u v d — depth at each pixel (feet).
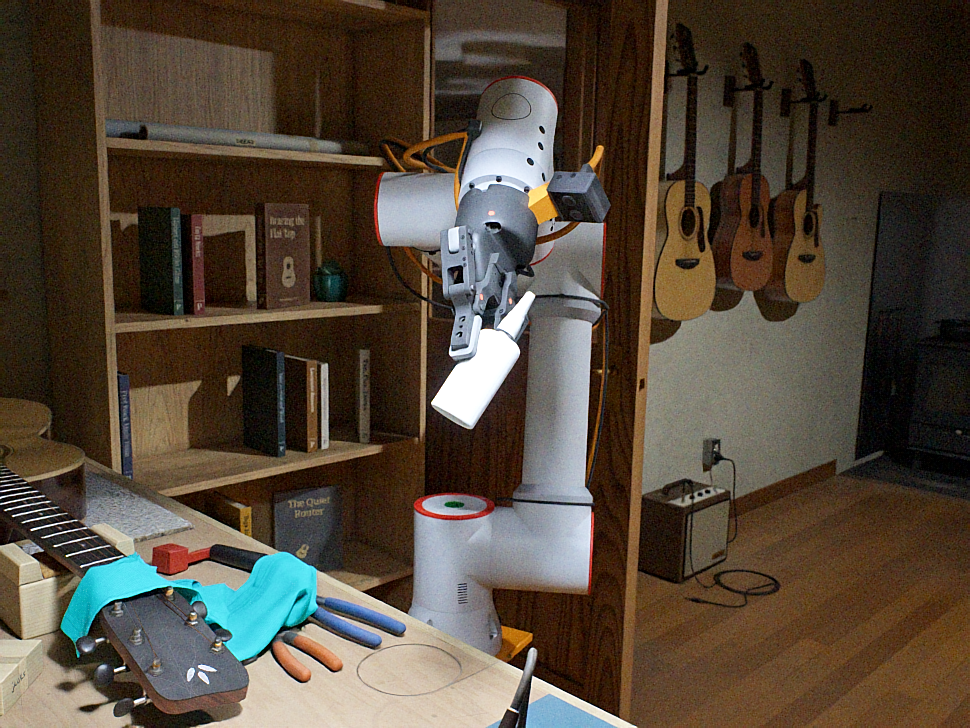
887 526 13.481
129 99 6.440
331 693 2.770
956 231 17.932
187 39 6.677
